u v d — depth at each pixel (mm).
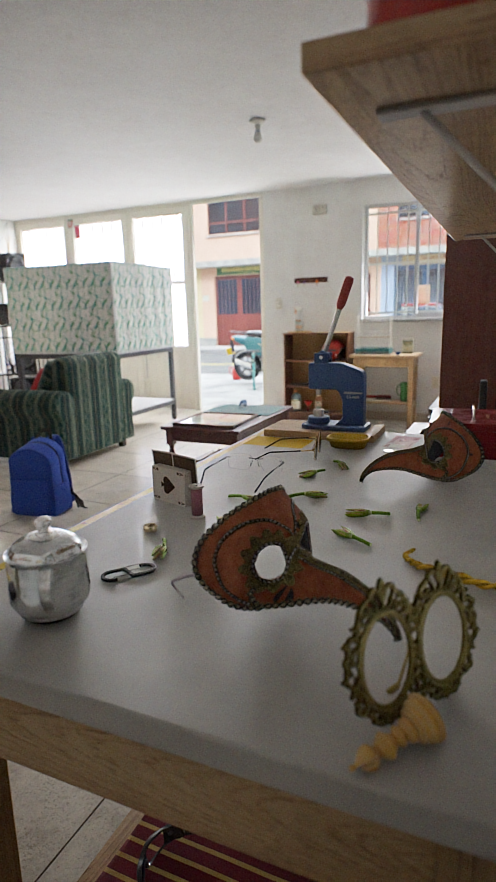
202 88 3137
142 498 1057
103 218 6752
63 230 7020
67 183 5287
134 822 961
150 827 950
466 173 660
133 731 492
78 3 2249
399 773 418
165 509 994
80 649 584
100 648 585
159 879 862
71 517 3301
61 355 5421
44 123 3631
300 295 5976
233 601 622
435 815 389
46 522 629
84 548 641
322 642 584
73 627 626
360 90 399
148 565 767
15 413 4280
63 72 2881
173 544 843
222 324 19434
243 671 541
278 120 3702
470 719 470
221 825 526
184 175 5108
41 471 3268
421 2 344
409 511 951
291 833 494
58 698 523
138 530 901
